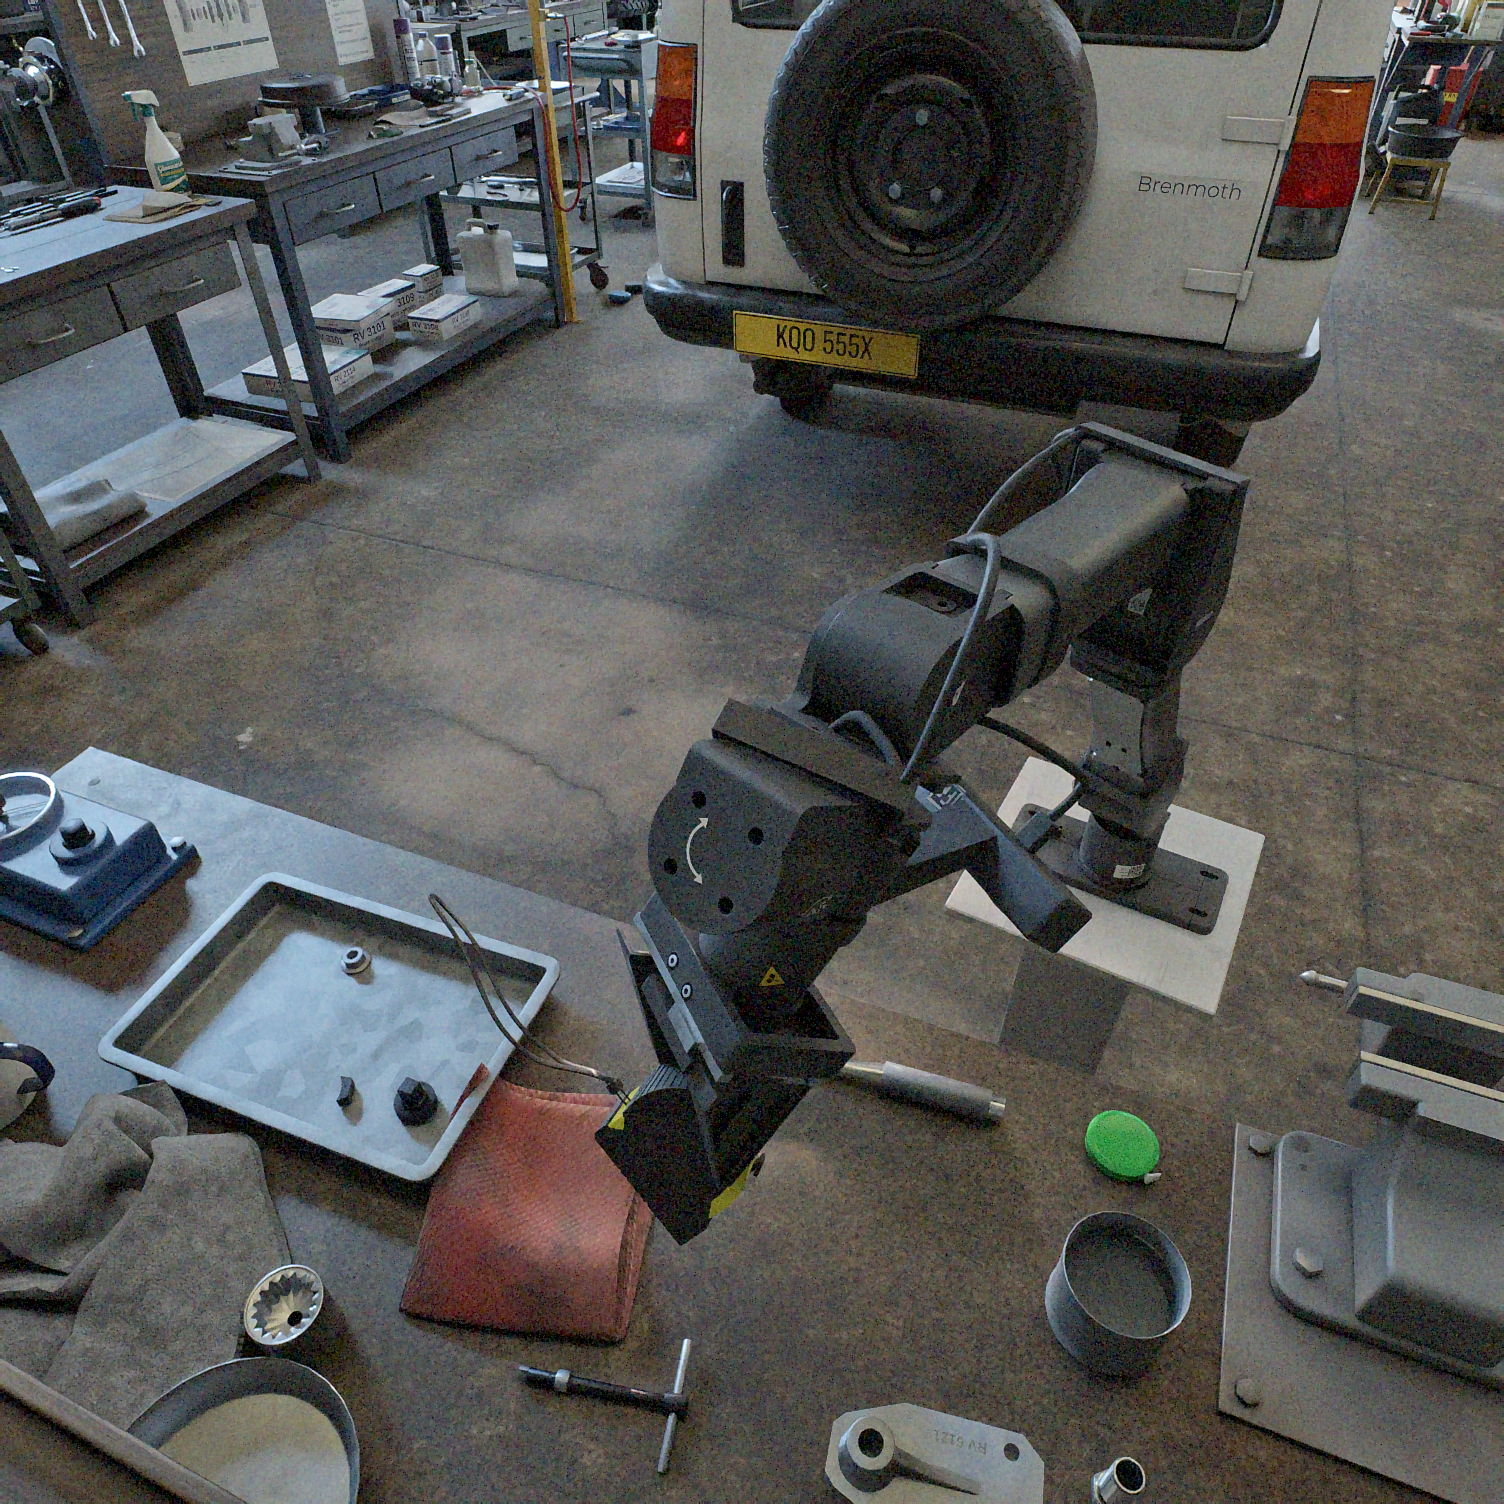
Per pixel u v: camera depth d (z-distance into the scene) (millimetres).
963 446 3662
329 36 3791
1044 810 961
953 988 1904
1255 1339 635
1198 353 2420
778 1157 733
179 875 941
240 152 3257
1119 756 751
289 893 896
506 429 3793
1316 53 2077
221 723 2503
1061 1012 988
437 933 851
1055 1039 1016
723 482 3458
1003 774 2348
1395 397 3987
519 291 4514
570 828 2224
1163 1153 734
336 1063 789
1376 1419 601
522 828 2225
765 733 392
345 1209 706
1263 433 3737
